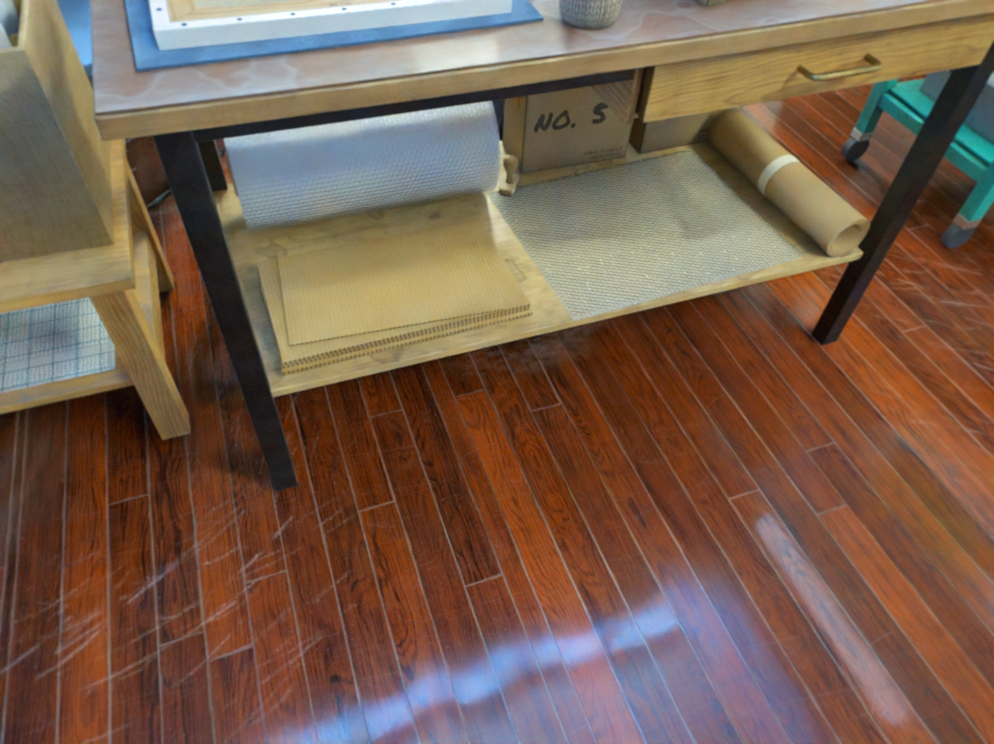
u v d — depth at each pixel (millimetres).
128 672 1103
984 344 1636
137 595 1180
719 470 1384
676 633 1174
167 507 1285
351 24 838
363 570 1222
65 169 1023
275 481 1290
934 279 1777
